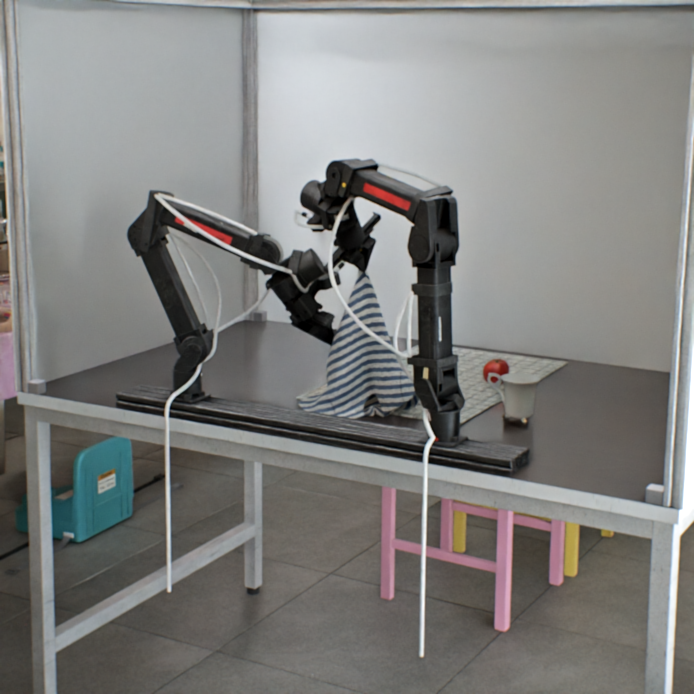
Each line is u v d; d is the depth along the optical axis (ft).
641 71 10.234
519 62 10.694
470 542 14.193
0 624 12.168
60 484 15.909
